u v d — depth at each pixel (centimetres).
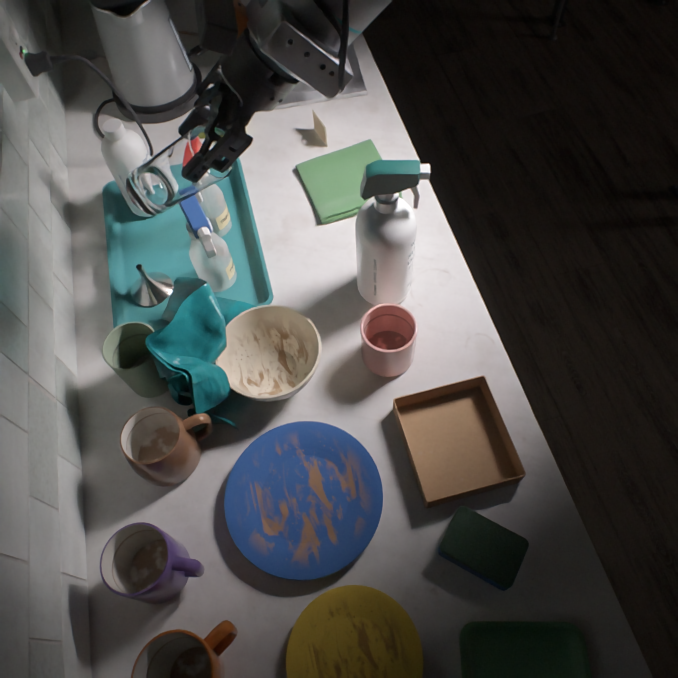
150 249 102.8
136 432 82.6
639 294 199.5
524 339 193.6
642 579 157.6
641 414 179.4
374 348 82.4
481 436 83.8
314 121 112.6
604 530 164.0
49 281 89.7
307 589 75.5
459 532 74.9
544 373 187.3
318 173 108.2
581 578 74.6
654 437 175.8
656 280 201.8
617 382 184.7
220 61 63.4
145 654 64.6
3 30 85.6
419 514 79.3
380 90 119.6
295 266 99.7
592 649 70.8
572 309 198.0
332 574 76.2
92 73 126.6
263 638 73.1
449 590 74.7
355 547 75.9
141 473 78.1
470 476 81.2
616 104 243.2
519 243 212.0
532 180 225.8
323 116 116.8
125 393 89.9
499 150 234.0
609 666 69.9
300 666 70.2
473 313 93.7
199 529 79.7
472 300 94.9
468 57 261.6
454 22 273.8
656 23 266.6
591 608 72.9
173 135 116.3
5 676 55.0
